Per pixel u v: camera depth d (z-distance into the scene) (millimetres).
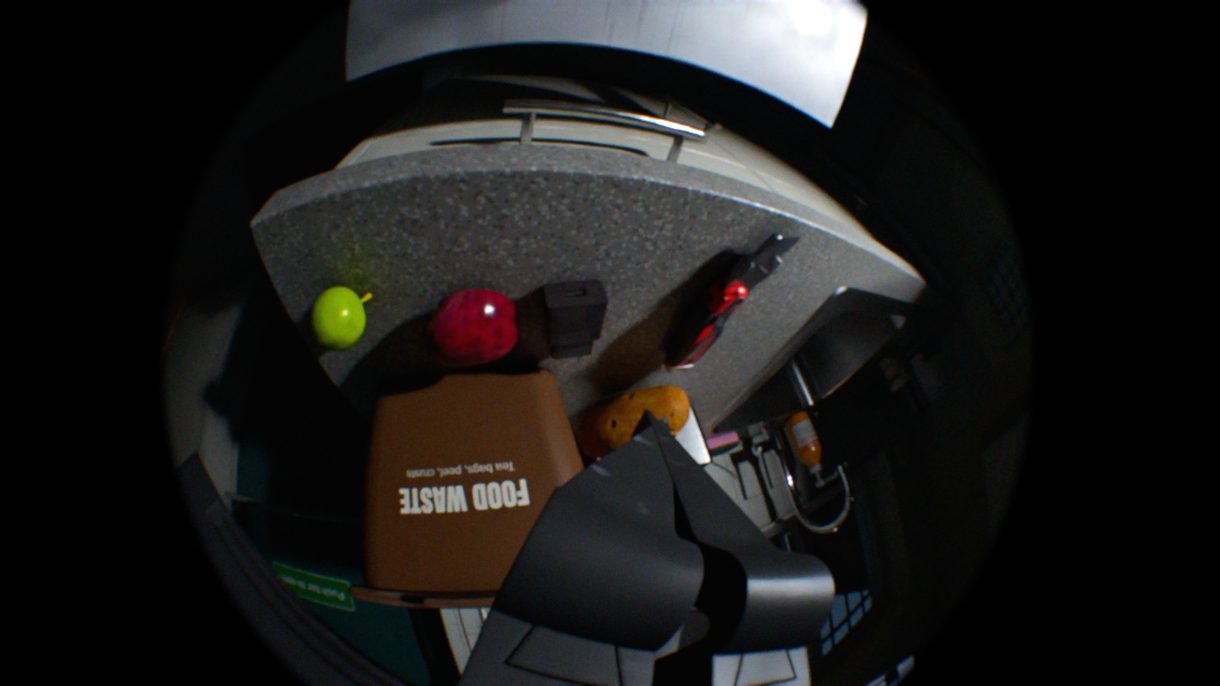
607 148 244
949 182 525
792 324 313
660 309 240
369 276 147
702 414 486
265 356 749
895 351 581
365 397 241
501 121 255
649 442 75
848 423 921
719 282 217
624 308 230
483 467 200
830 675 407
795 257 219
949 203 580
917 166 693
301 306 140
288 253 108
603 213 159
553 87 443
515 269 177
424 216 131
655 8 122
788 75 170
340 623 403
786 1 87
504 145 142
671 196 157
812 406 726
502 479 197
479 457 204
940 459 777
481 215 142
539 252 172
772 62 160
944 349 796
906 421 1033
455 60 531
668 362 285
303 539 504
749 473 740
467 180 124
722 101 801
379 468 182
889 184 928
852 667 364
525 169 128
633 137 288
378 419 205
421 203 125
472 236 151
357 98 483
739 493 703
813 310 298
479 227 147
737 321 280
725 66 171
